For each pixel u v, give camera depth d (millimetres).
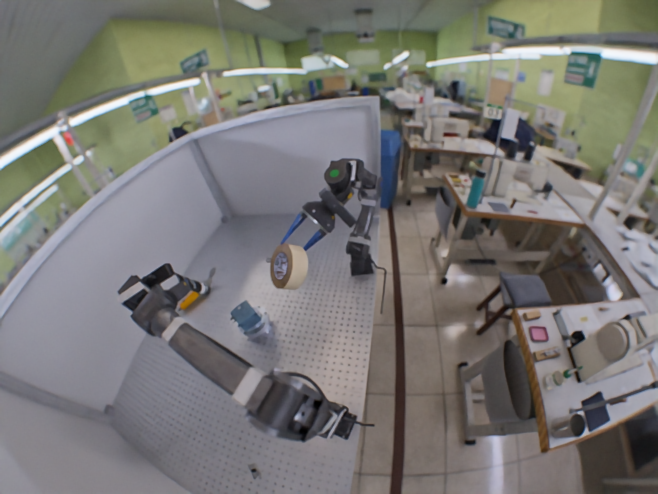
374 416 1092
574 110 2172
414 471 833
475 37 2118
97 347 527
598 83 1503
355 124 850
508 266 1706
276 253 603
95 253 543
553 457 632
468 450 848
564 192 1246
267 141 967
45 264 334
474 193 1061
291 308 838
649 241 587
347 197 525
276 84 9756
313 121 865
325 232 602
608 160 2441
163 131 3933
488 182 1156
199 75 2281
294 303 854
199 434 508
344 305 823
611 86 1380
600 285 1124
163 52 2967
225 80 5727
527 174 1047
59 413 269
